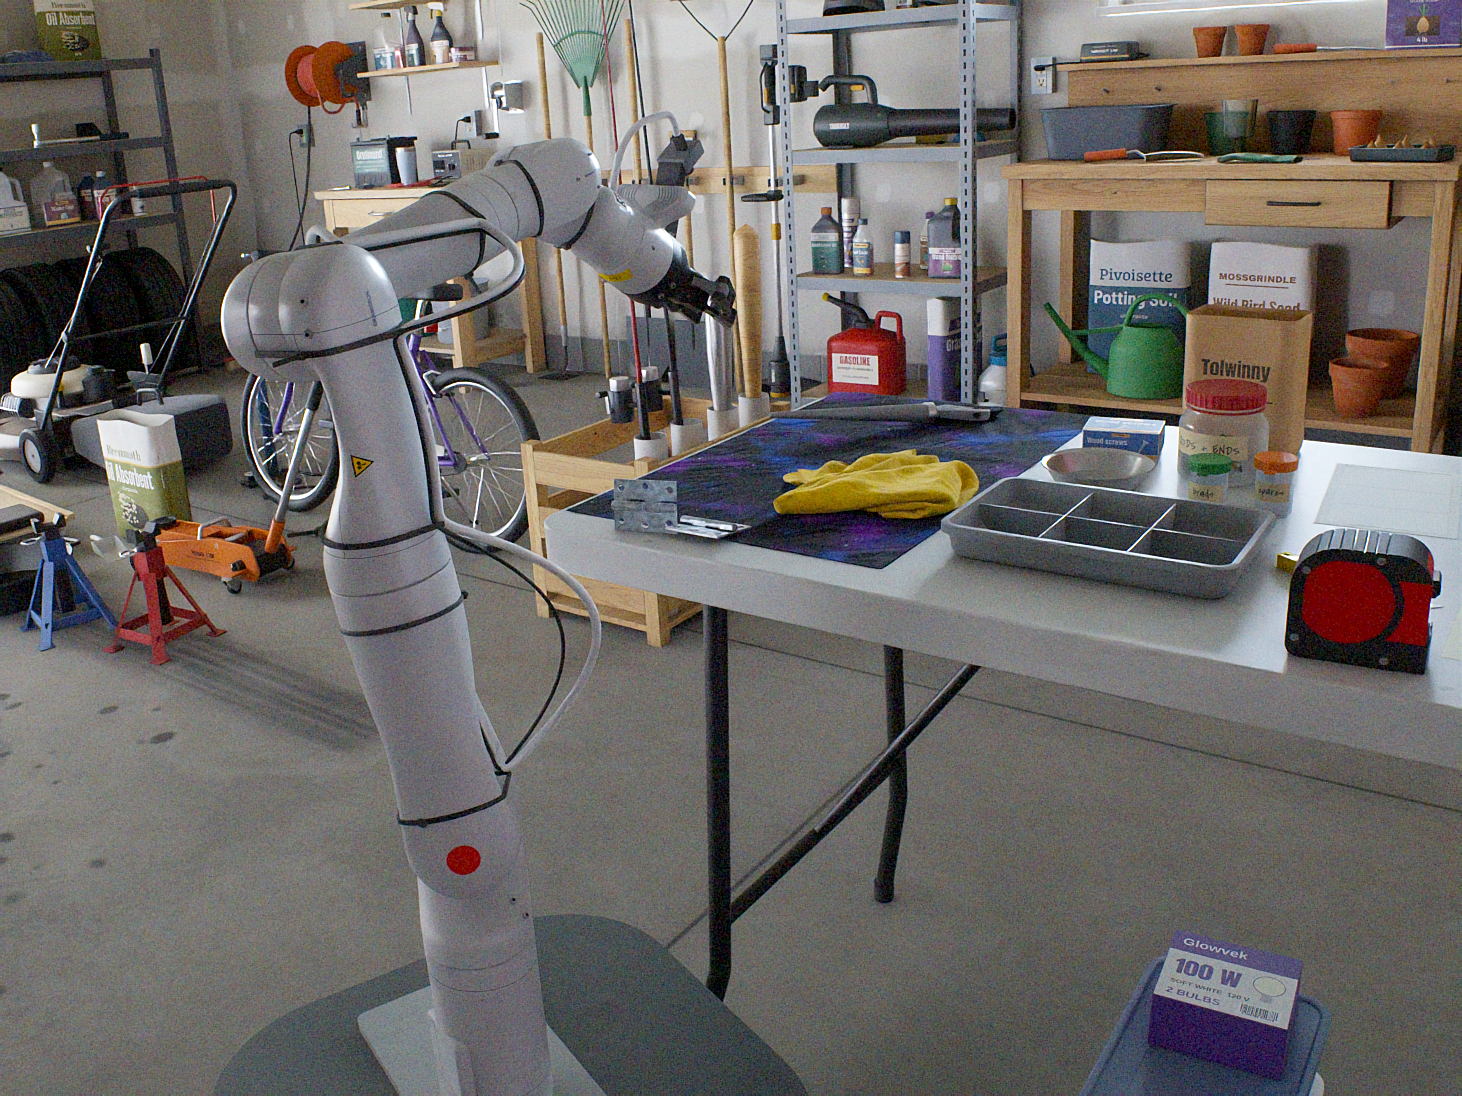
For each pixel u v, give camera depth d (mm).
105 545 3564
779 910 1804
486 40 5386
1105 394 3679
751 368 2931
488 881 958
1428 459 1254
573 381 5377
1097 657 914
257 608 3082
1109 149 3579
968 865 1875
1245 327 1260
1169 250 3688
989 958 1667
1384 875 1756
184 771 2308
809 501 1206
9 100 5669
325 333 818
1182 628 914
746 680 2532
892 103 4334
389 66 5562
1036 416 1504
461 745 928
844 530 1168
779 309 4637
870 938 1727
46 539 2942
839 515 1209
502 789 961
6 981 1734
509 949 1000
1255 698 849
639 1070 1116
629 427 3090
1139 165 3342
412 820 938
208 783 2261
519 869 1043
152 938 1821
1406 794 1949
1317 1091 1235
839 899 1819
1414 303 3505
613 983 1234
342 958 1757
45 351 5414
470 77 5501
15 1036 1621
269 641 2878
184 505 3549
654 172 5011
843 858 1917
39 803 2219
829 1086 1466
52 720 2543
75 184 5984
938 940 1712
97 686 2693
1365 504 1138
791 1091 1078
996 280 4057
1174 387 3571
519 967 1012
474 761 935
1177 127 3760
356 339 832
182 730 2470
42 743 2446
